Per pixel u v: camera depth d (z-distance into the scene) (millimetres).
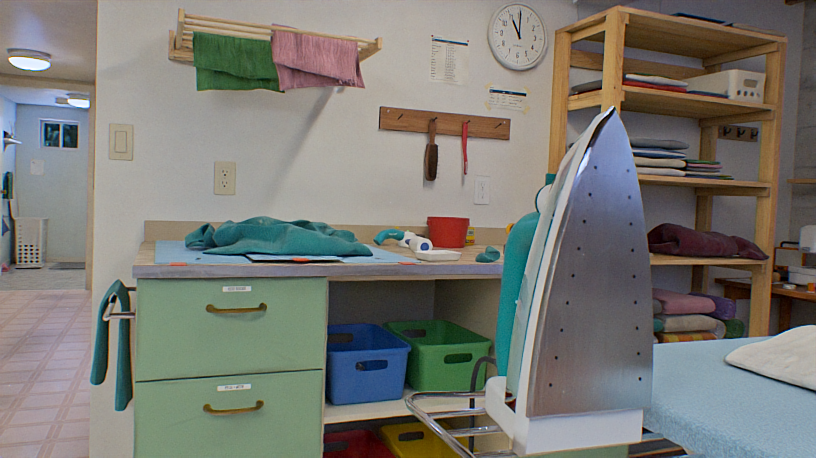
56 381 3316
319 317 1599
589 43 2620
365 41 1839
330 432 2268
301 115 2179
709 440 509
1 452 2425
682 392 605
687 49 2695
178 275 1439
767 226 2549
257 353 1544
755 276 2595
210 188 2078
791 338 735
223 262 1491
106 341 1715
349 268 1594
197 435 1501
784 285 2656
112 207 1970
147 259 1515
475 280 2082
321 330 1603
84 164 8357
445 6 2363
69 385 3259
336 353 1704
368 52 1915
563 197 489
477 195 2453
